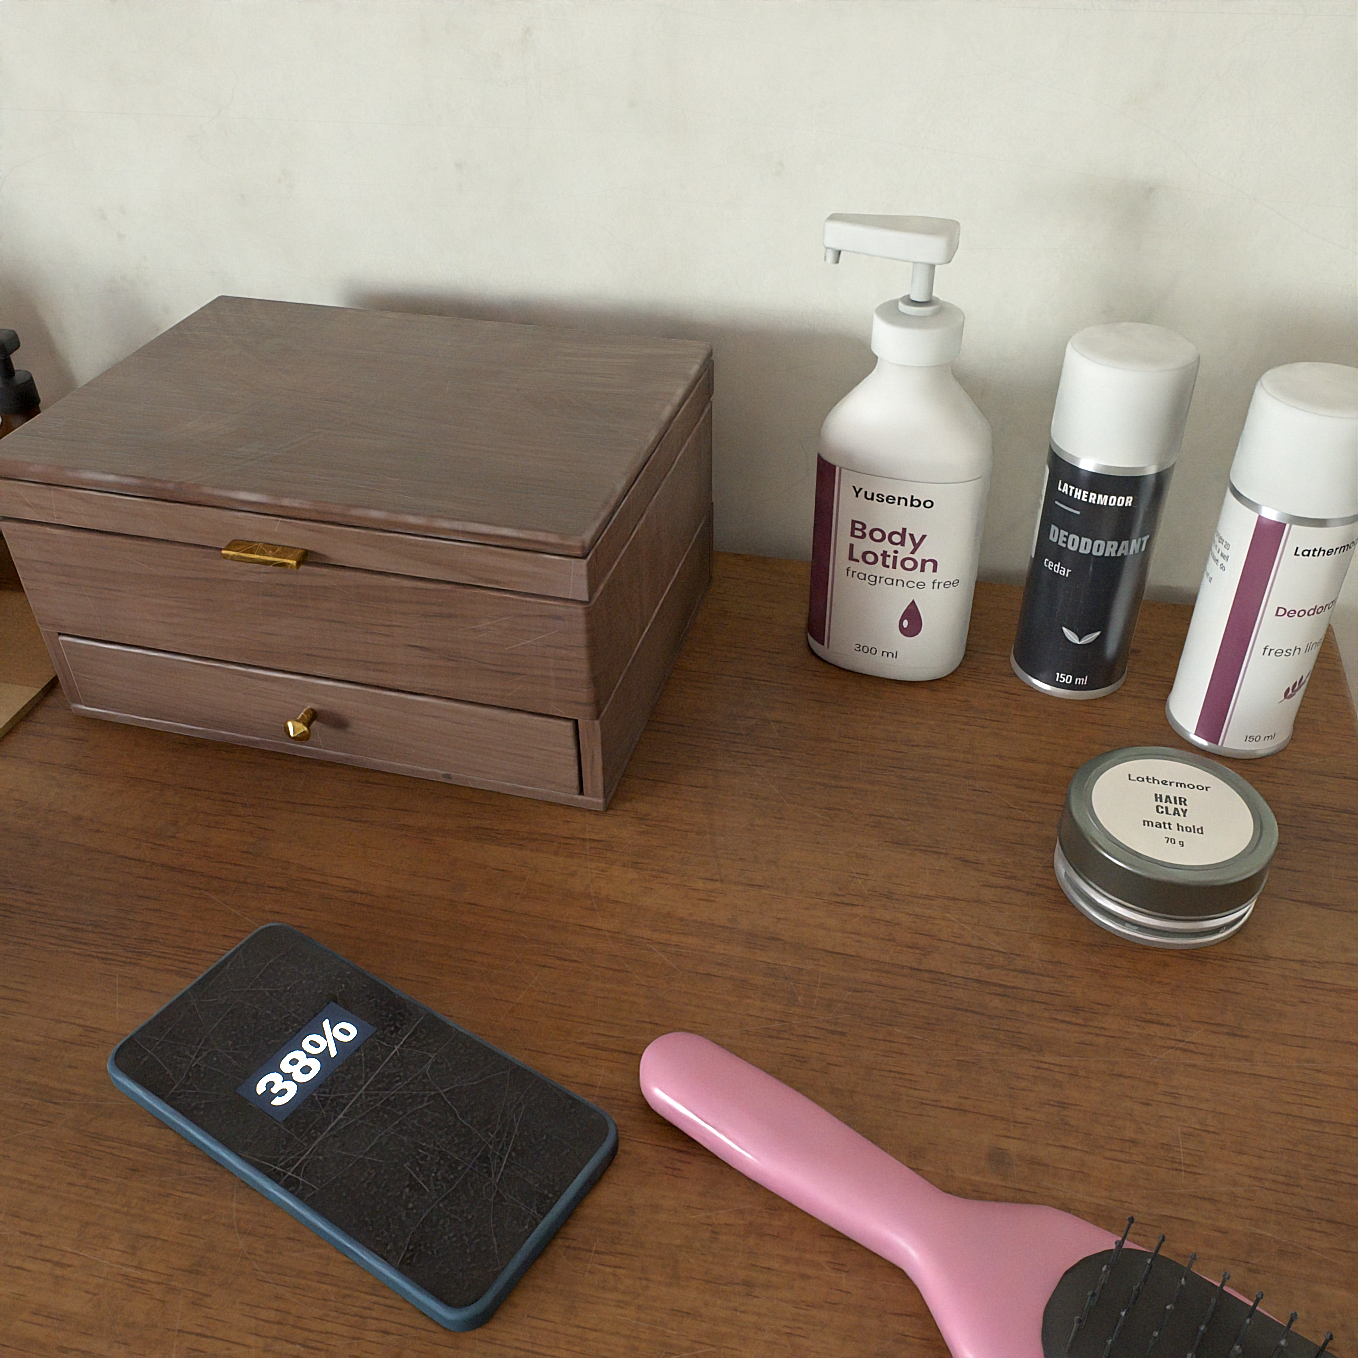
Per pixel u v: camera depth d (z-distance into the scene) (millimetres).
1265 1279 349
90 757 529
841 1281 350
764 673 569
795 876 471
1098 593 520
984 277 562
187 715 528
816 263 576
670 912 458
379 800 506
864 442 503
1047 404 589
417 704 488
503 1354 336
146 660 514
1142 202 529
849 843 484
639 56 541
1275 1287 347
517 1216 356
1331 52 483
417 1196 361
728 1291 348
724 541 673
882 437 500
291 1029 407
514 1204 359
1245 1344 315
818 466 524
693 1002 426
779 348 603
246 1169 370
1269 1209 365
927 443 496
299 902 464
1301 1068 403
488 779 502
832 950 443
